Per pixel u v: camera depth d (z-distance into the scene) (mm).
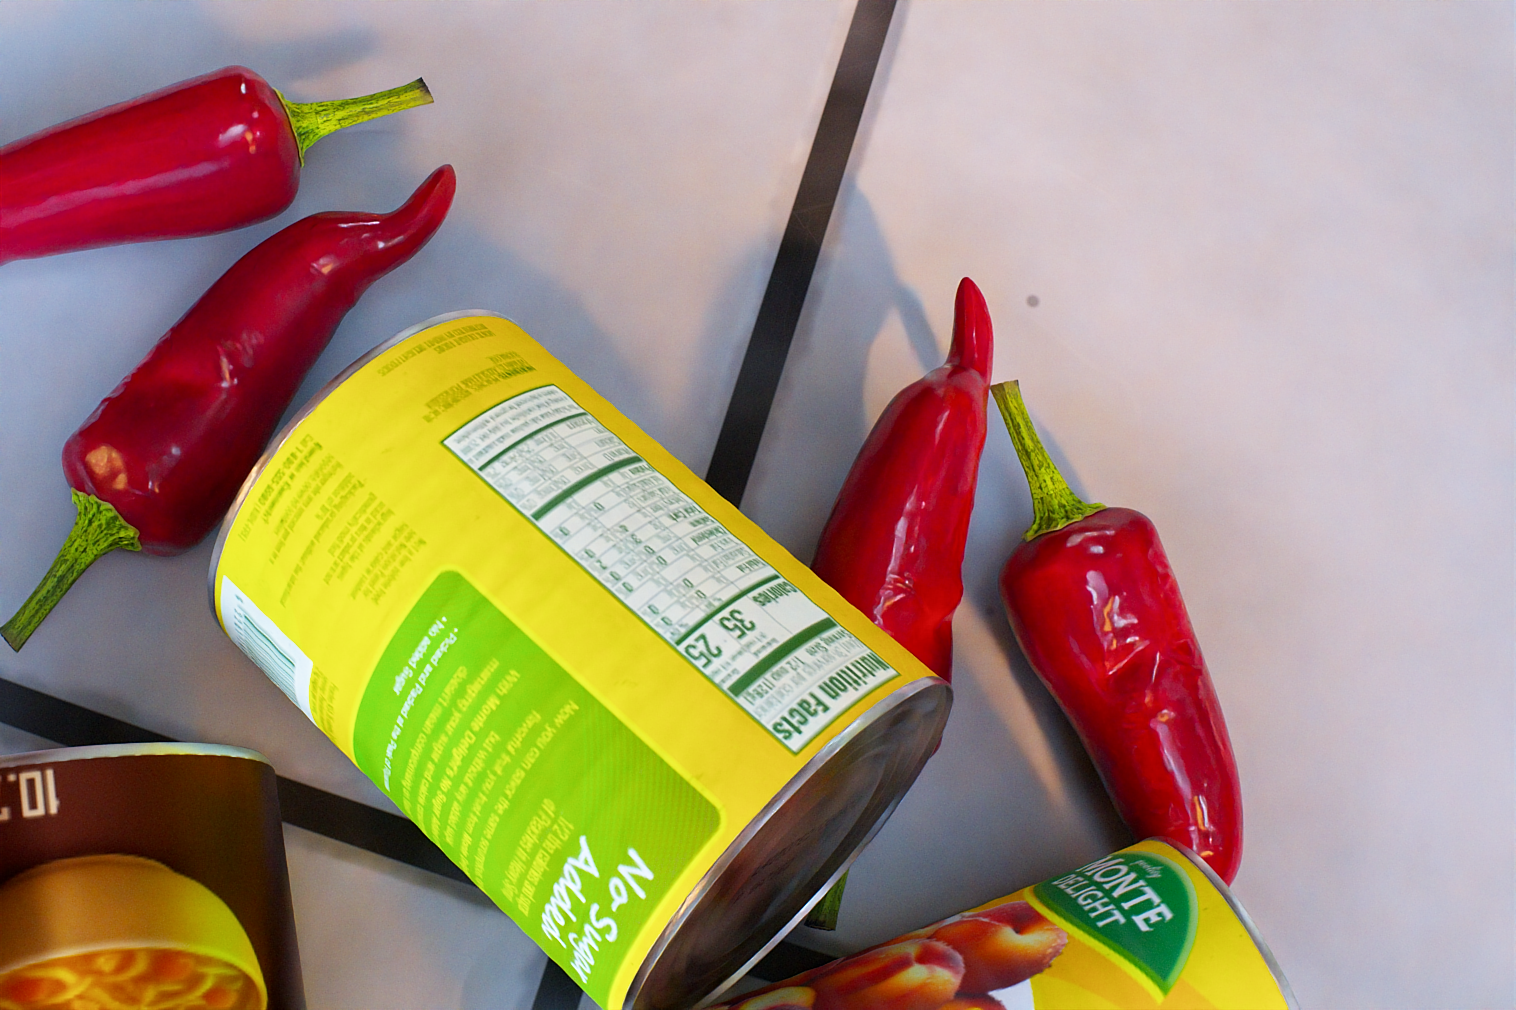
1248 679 391
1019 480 403
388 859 376
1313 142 429
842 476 402
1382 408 410
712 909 300
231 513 329
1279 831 382
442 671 309
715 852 287
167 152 386
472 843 312
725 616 305
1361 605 397
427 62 428
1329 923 377
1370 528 402
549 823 299
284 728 383
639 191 420
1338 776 386
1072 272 417
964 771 384
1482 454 407
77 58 426
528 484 317
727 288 414
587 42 430
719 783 290
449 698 308
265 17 430
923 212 420
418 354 332
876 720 300
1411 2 441
